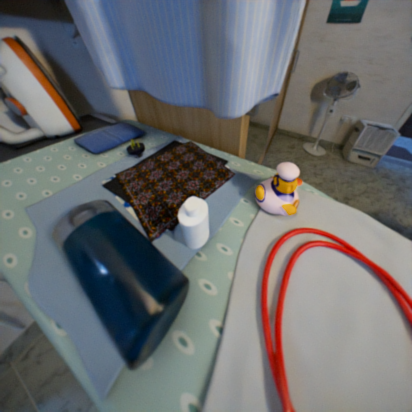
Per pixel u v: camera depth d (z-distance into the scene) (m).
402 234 1.085
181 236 0.219
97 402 0.118
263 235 0.229
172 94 0.284
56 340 0.140
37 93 0.363
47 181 0.283
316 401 0.123
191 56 0.244
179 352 0.138
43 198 0.254
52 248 0.196
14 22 0.386
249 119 0.608
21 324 0.511
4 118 0.410
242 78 0.193
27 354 0.577
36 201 0.248
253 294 0.174
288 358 0.140
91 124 0.487
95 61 0.347
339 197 1.323
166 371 0.130
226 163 0.358
